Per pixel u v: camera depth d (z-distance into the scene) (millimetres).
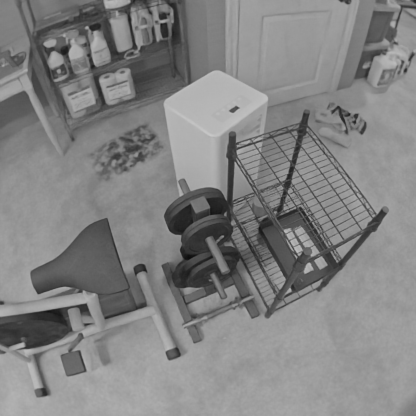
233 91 1222
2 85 1368
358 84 2378
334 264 1163
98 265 788
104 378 1261
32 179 1901
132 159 1956
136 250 1625
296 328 1386
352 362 1270
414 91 2379
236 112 1152
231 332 1390
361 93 2310
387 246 1590
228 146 1059
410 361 1228
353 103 2235
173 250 1623
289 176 1377
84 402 1186
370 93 2317
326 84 2212
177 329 1402
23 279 1524
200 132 1128
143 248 1631
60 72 1661
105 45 1664
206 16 1428
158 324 1359
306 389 1220
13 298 1459
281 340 1359
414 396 1118
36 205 1788
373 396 1159
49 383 1223
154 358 1324
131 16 1672
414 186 1806
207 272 1090
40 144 2074
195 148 1237
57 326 1082
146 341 1369
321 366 1275
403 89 2382
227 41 1582
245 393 1228
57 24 1426
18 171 1945
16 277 1528
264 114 1246
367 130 2075
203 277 1111
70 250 810
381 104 2244
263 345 1350
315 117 2132
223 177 1318
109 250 817
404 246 1583
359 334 1343
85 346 1344
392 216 1692
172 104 1186
